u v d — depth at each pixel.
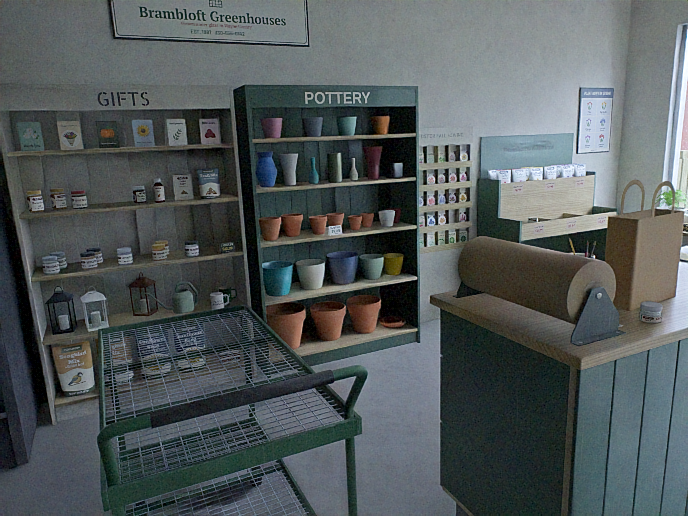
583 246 4.720
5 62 2.796
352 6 3.567
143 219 3.229
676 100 4.495
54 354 2.961
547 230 4.066
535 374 1.529
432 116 4.006
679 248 1.744
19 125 2.653
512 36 4.187
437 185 4.060
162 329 2.125
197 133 3.271
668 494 1.683
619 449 1.521
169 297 3.387
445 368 1.956
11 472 2.499
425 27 3.837
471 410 1.841
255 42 3.319
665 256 1.712
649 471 1.610
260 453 1.186
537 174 4.315
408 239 3.805
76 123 2.756
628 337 1.455
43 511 2.214
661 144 4.599
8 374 2.394
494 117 4.261
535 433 1.562
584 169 4.545
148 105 2.829
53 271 2.807
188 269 3.406
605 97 4.734
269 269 3.331
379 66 3.737
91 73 2.977
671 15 4.376
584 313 1.428
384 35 3.709
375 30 3.673
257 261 3.244
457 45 3.983
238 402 1.038
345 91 3.260
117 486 1.061
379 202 3.928
